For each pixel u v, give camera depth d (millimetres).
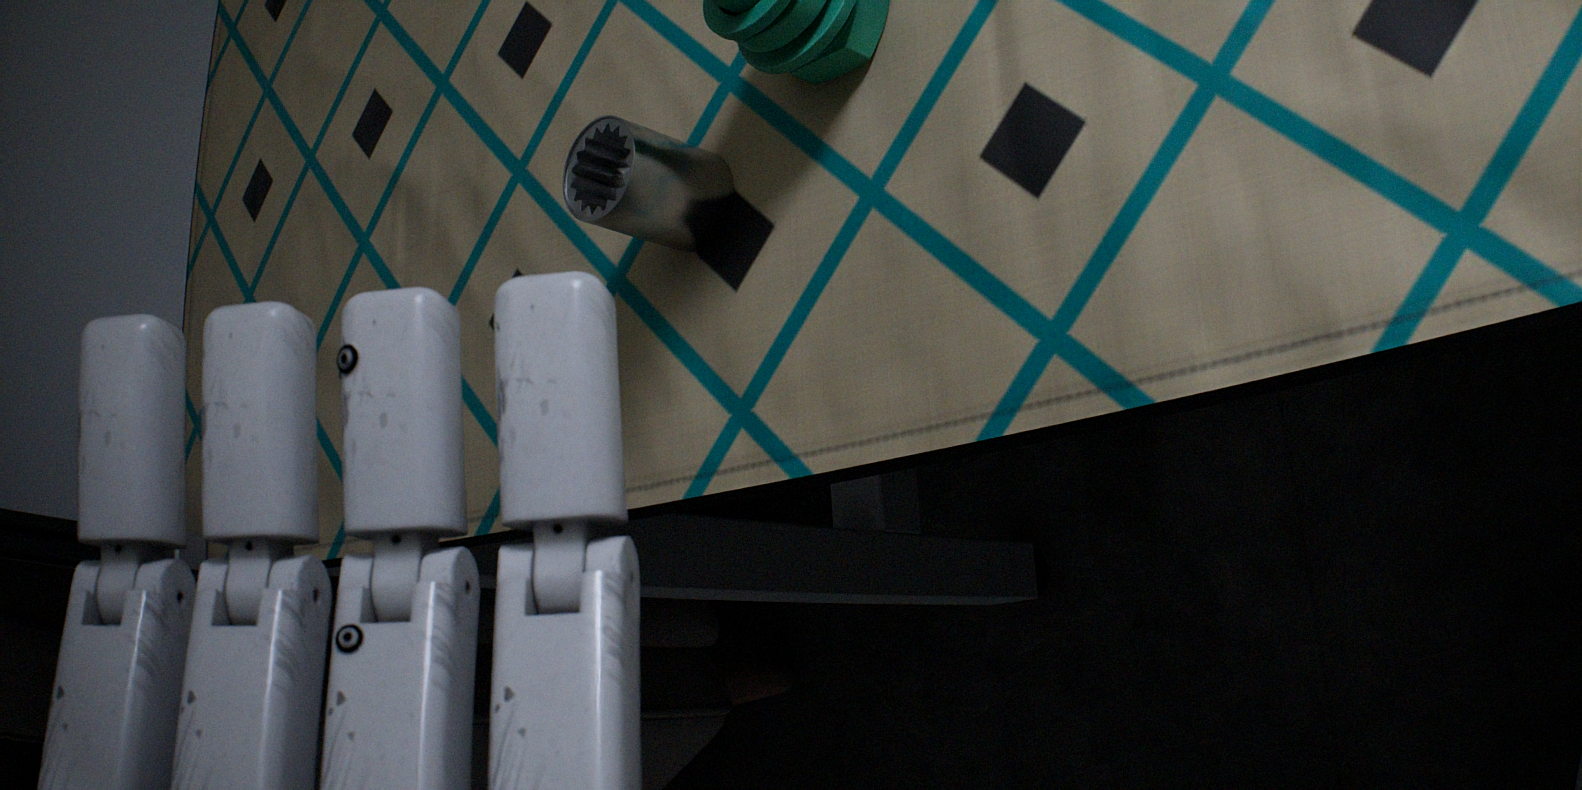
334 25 591
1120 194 345
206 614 140
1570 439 946
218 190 627
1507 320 287
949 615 1194
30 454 528
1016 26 374
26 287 546
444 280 494
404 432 151
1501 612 943
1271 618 1037
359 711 134
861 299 382
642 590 786
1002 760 1132
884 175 388
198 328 610
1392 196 306
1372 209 308
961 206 371
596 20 477
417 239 510
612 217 388
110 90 610
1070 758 1099
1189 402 330
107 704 131
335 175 559
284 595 143
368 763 130
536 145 480
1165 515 1107
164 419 152
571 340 155
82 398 149
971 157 372
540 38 493
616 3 473
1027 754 1121
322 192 562
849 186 394
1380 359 308
